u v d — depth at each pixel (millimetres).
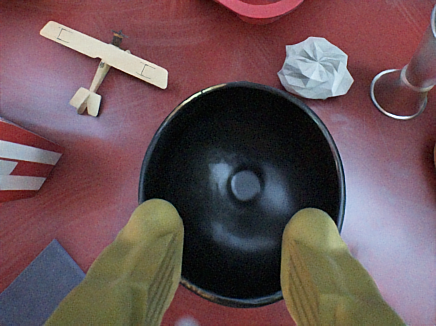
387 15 328
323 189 240
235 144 274
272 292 186
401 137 284
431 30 190
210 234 246
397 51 314
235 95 249
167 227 125
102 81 323
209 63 322
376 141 284
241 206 261
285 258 129
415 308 243
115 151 297
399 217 262
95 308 92
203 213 254
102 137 302
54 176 292
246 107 266
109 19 349
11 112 318
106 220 276
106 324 89
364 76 307
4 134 227
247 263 232
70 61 334
